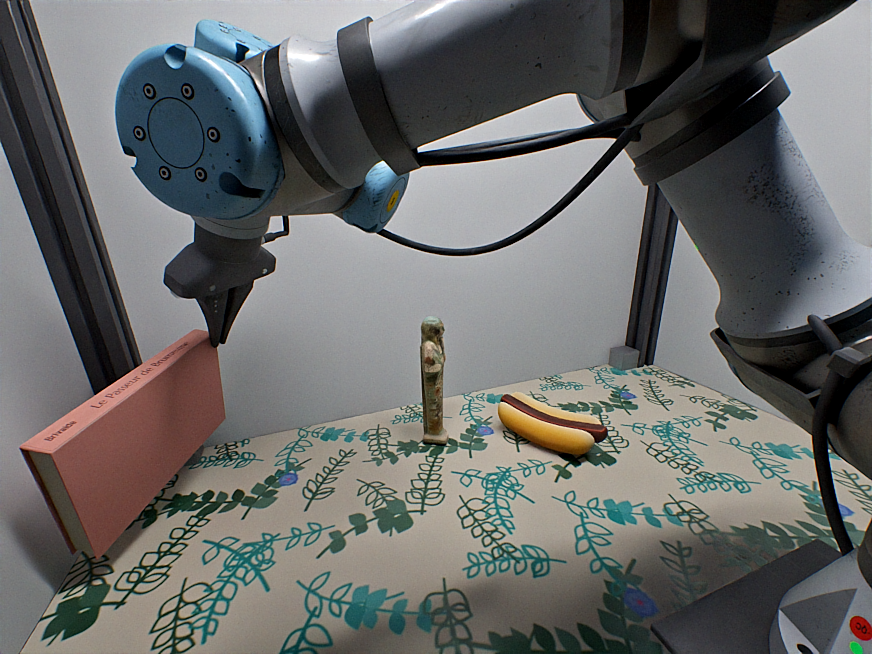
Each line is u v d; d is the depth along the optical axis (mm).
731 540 357
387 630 290
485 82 143
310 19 424
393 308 561
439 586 322
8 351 314
